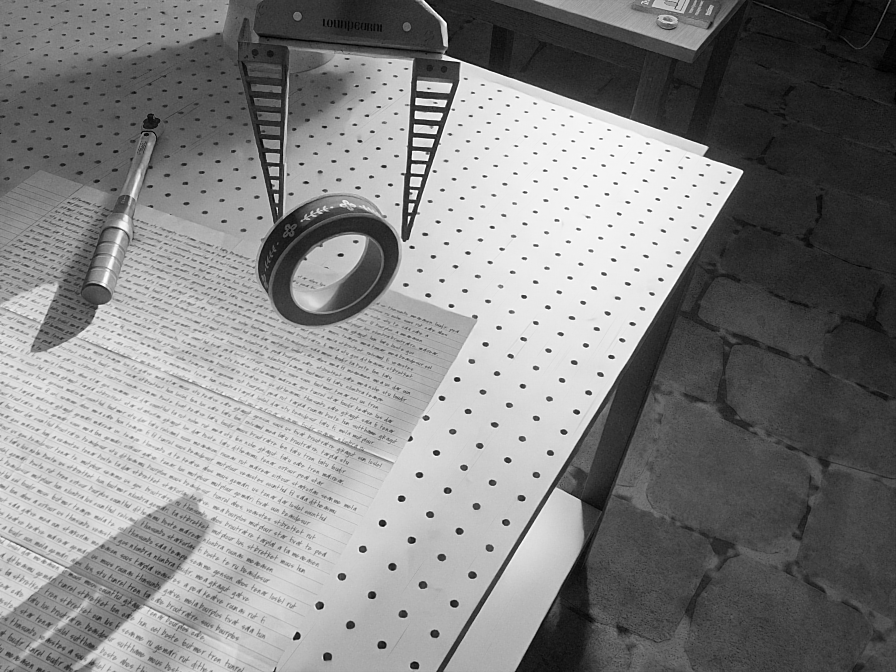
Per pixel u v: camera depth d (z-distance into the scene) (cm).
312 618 54.0
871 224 241.5
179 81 100.3
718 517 167.1
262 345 70.6
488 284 78.0
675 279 80.3
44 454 61.5
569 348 72.8
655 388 191.3
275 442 63.6
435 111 57.1
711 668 145.1
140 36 107.6
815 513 169.6
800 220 240.9
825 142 272.3
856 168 262.6
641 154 96.1
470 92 103.0
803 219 241.3
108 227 75.8
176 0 115.5
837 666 146.8
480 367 70.5
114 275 72.4
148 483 60.3
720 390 192.2
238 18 101.0
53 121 92.7
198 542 57.2
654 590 154.8
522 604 126.4
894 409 191.0
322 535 58.2
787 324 209.1
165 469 61.2
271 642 52.6
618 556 159.3
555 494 140.8
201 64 103.5
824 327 209.3
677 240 84.7
